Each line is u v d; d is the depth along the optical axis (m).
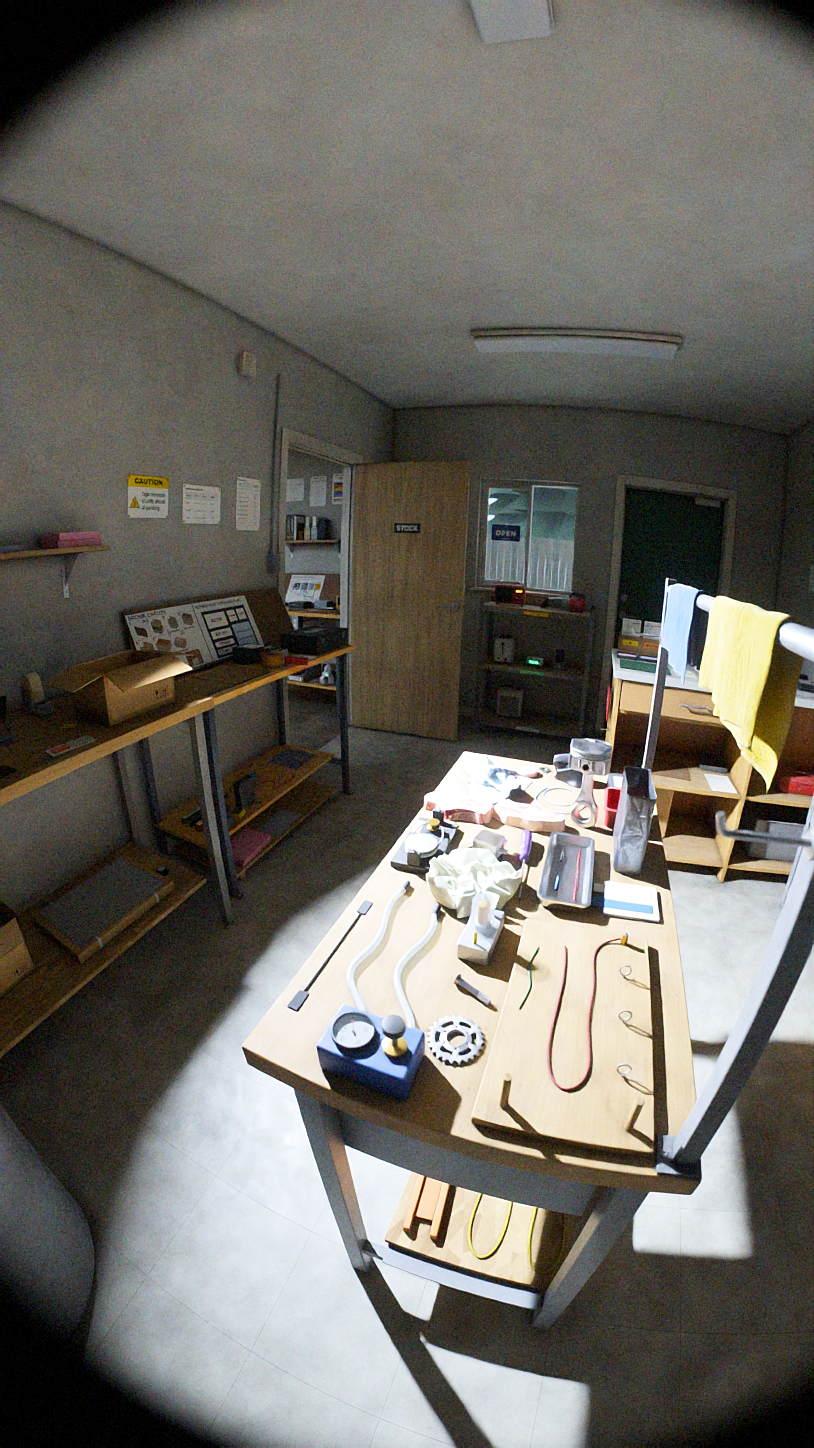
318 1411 0.434
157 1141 0.907
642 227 1.294
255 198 1.160
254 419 2.377
